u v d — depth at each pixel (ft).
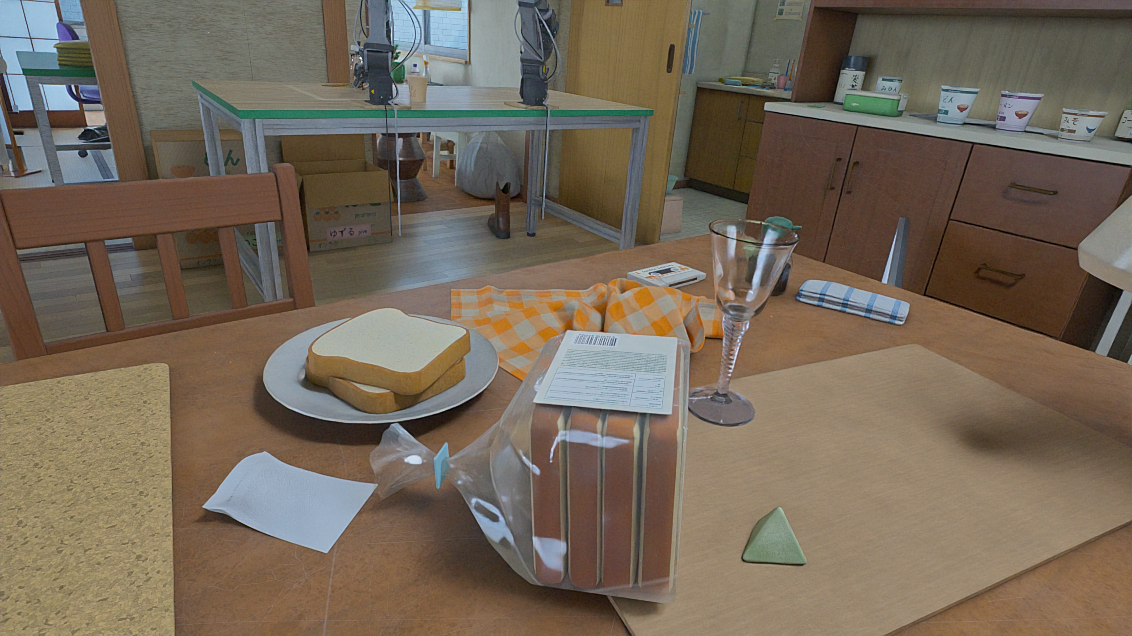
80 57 9.764
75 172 13.151
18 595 1.177
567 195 12.780
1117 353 6.458
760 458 1.730
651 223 11.065
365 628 1.178
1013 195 5.645
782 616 1.252
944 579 1.374
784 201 7.443
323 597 1.234
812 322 2.676
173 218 2.952
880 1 6.631
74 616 1.144
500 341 2.263
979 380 2.257
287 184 3.224
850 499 1.597
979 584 1.368
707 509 1.523
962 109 6.074
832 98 8.071
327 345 1.845
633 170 8.786
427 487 1.547
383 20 6.480
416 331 1.974
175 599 1.208
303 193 9.429
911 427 1.934
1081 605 1.357
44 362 1.952
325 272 9.028
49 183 12.242
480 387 1.847
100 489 1.443
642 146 8.693
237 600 1.215
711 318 2.455
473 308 2.547
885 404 2.051
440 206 12.794
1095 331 6.473
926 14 7.128
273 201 3.212
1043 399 2.193
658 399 1.138
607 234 9.547
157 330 3.017
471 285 2.785
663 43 10.083
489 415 1.855
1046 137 5.705
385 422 1.785
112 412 1.714
